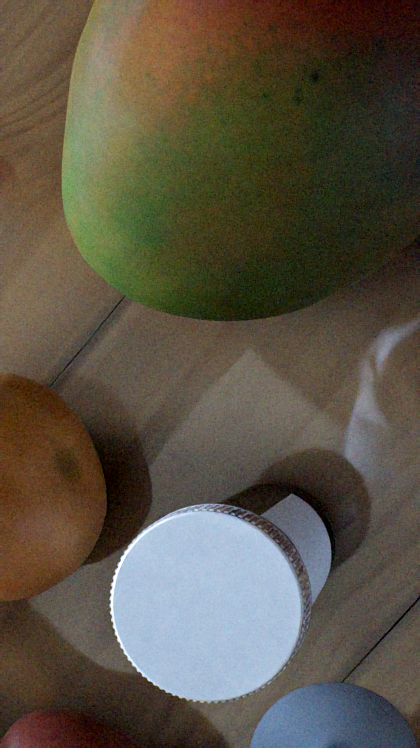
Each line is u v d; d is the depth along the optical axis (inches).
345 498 15.73
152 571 11.97
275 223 12.66
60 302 16.39
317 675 15.82
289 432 15.85
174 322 16.11
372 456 15.66
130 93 12.69
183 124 12.39
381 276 15.61
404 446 15.58
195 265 13.23
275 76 11.93
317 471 15.79
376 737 15.39
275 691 15.92
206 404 16.04
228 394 15.99
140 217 13.09
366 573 15.69
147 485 16.20
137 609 12.00
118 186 13.09
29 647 16.53
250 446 15.95
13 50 16.48
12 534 14.01
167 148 12.55
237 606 11.82
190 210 12.77
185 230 12.93
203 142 12.35
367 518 15.68
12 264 16.51
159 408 16.16
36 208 16.44
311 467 15.80
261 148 12.22
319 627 15.80
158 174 12.72
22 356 16.50
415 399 15.55
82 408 16.35
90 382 16.33
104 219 13.48
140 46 12.54
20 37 16.46
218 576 11.85
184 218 12.85
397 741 15.44
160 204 12.87
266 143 12.19
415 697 15.58
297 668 15.86
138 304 16.20
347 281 13.59
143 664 11.99
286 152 12.20
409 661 15.59
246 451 15.96
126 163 12.92
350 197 12.51
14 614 16.56
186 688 11.92
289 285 13.34
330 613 15.78
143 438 16.20
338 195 12.47
